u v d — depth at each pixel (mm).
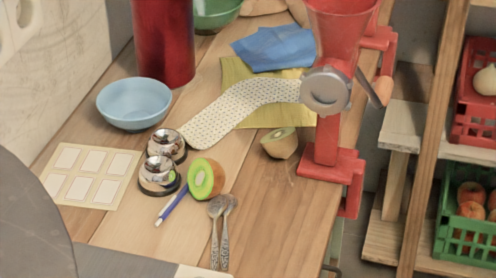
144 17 1113
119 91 1140
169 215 976
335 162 1027
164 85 1127
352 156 1051
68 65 1126
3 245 341
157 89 1138
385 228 2055
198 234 949
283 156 1042
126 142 1094
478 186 2086
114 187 1015
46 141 1101
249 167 1051
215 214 962
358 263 2089
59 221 361
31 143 1059
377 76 1347
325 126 990
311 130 1117
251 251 926
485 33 1904
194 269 881
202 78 1225
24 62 1003
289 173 1040
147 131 1115
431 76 1953
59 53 1092
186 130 1110
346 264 2086
